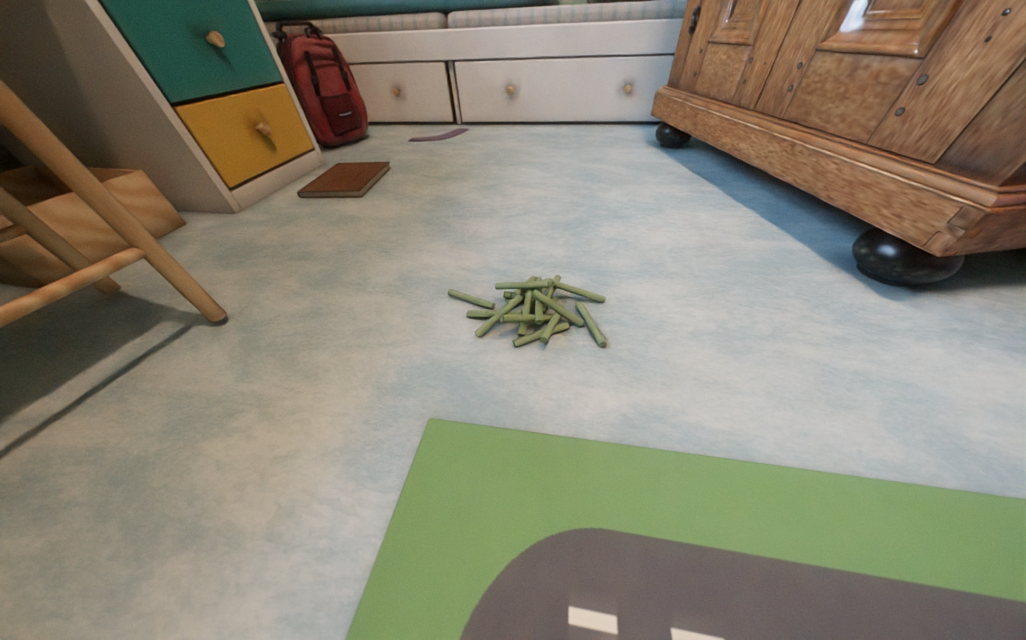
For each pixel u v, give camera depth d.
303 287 0.545
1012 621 0.219
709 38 0.775
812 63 0.554
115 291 0.535
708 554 0.252
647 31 1.086
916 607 0.226
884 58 0.456
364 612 0.234
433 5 1.159
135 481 0.315
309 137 0.981
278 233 0.696
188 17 0.650
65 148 0.315
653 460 0.307
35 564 0.267
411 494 0.292
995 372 0.374
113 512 0.295
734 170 0.881
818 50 0.547
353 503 0.293
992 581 0.235
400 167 0.998
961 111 0.389
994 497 0.275
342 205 0.796
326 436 0.343
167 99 0.631
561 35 1.128
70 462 0.331
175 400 0.384
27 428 0.362
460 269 0.569
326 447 0.334
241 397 0.384
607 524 0.270
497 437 0.330
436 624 0.228
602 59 1.159
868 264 0.492
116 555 0.270
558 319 0.444
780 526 0.264
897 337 0.418
